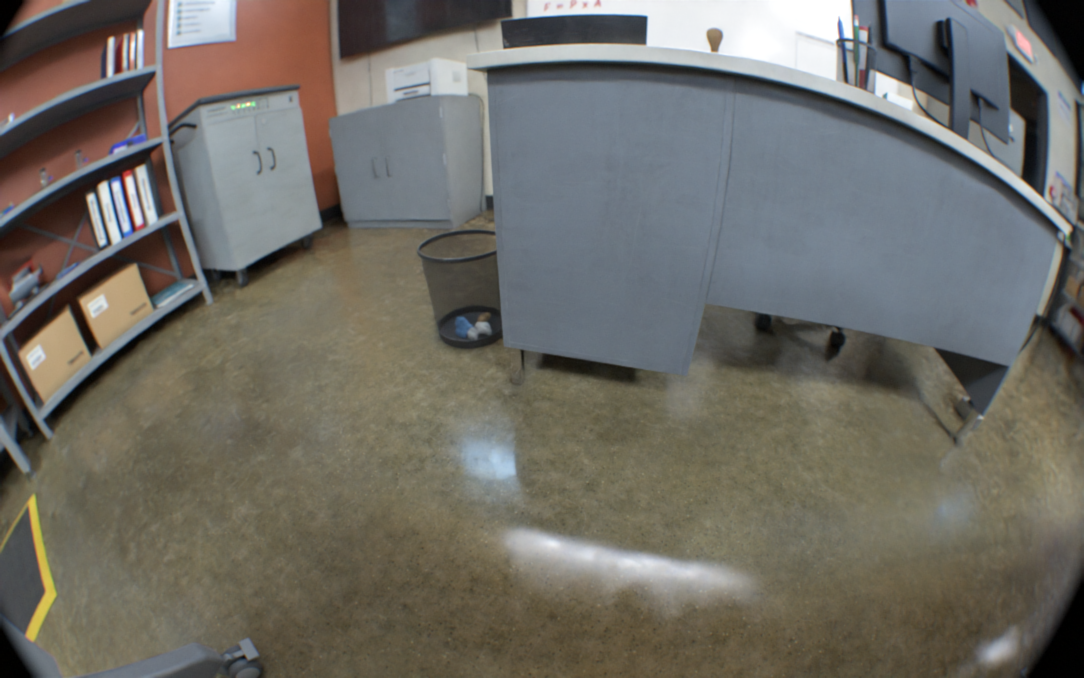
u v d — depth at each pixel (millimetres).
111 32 496
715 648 374
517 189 648
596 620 445
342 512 604
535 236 688
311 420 814
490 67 520
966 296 397
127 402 798
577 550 553
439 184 1981
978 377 505
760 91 423
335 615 429
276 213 1620
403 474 693
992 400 432
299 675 324
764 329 1112
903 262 449
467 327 1113
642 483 662
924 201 376
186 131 1105
